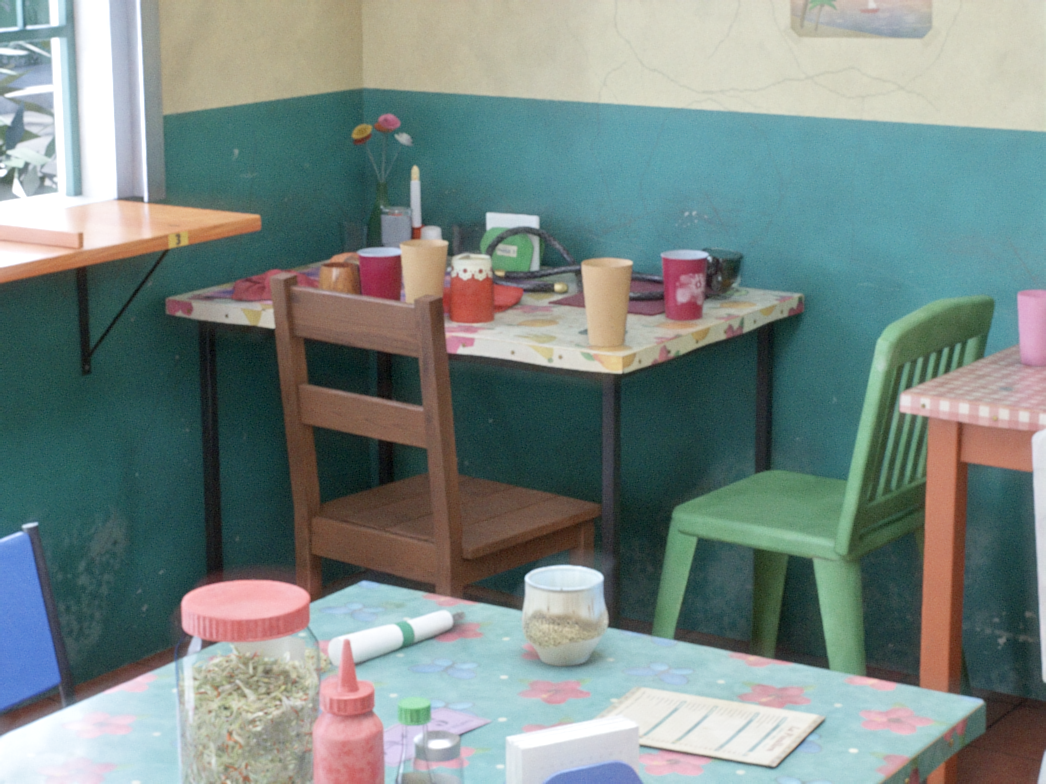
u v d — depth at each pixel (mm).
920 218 4641
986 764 4363
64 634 4749
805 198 4771
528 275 4931
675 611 4455
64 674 2945
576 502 4415
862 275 4733
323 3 5181
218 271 5001
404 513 4348
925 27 4561
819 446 4857
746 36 4778
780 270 4833
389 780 2313
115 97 4678
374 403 4144
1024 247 4533
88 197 4741
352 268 4616
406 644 2692
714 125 4856
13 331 4536
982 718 2521
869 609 4863
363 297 4096
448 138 5229
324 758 2098
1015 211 4529
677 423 5036
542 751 2070
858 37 4642
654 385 5051
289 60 5110
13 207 4614
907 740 2410
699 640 5048
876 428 4147
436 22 5190
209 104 4916
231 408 5089
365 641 2642
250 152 5041
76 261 4113
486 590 4570
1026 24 4449
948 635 4007
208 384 4827
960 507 3978
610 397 4308
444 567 4125
